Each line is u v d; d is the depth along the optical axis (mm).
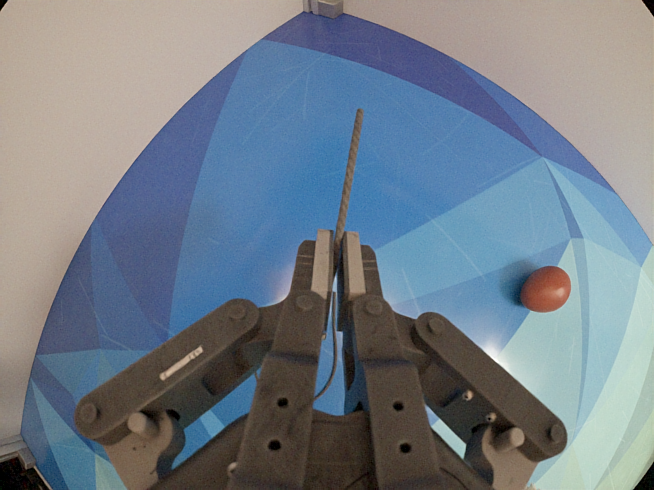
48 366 253
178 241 301
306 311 69
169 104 332
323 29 397
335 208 306
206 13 266
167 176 325
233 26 324
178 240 302
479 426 54
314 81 358
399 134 331
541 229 294
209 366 55
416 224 299
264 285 286
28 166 170
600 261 277
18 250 193
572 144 329
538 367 248
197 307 281
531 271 280
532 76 294
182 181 322
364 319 68
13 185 158
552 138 333
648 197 238
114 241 304
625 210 297
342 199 96
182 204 314
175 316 279
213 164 326
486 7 246
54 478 183
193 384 52
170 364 50
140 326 275
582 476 178
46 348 261
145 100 288
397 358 58
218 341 58
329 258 90
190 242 301
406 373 50
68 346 264
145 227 308
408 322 74
